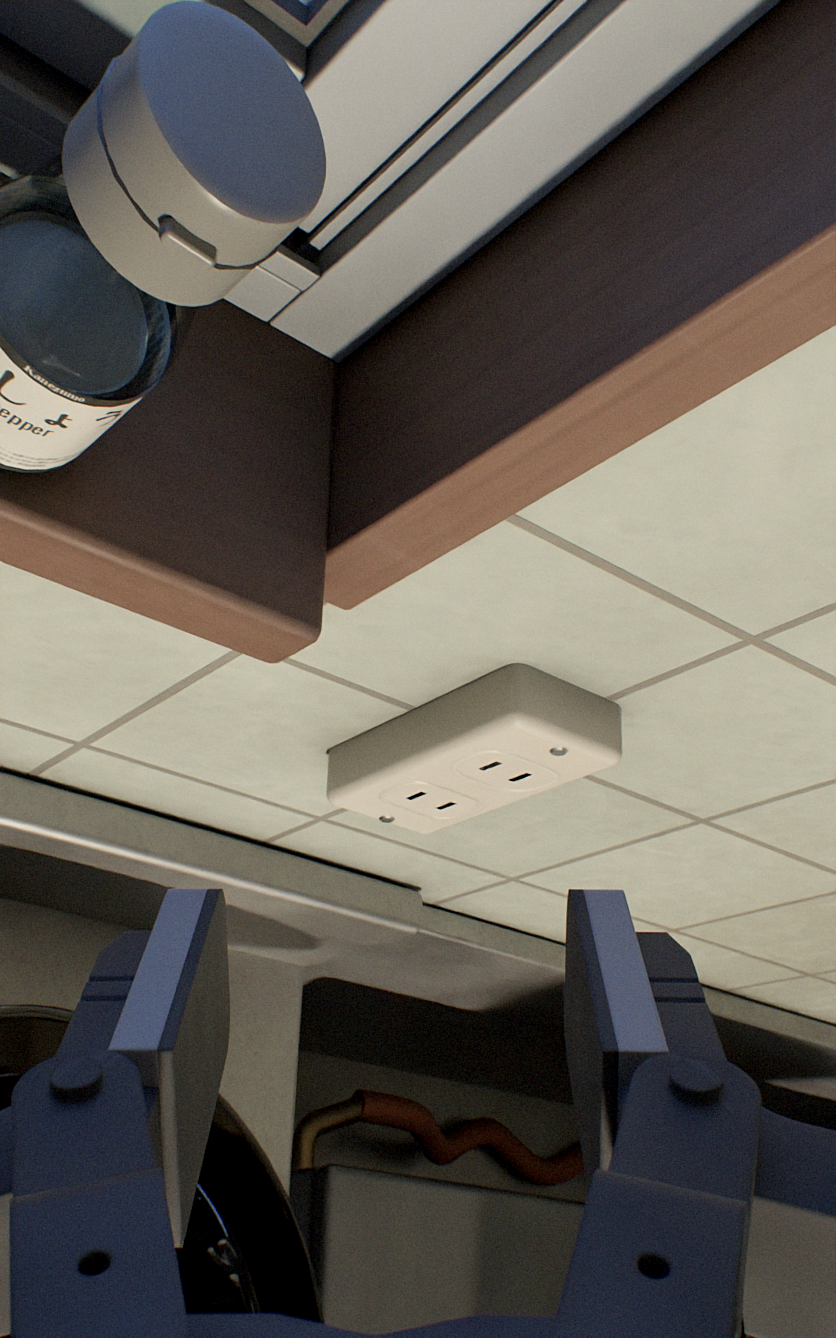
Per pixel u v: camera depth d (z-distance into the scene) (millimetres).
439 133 313
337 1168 640
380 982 700
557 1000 718
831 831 521
